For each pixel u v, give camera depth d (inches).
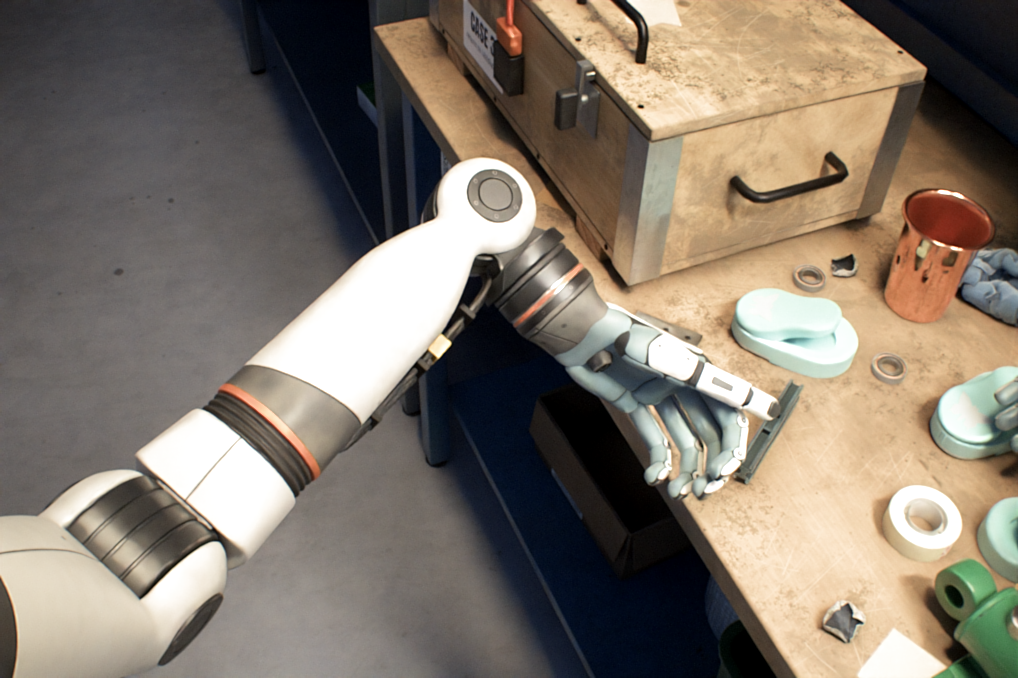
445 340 24.89
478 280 72.89
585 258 36.10
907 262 32.94
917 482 29.46
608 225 34.26
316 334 22.25
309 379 21.67
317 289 84.17
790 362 32.29
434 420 67.72
